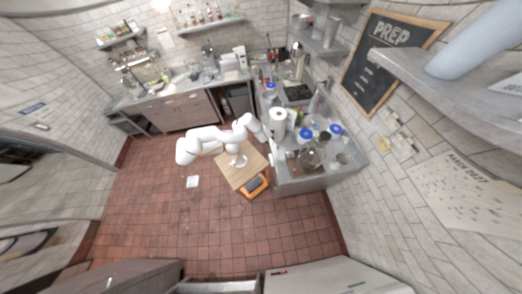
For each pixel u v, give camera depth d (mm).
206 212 1607
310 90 1304
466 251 361
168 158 2153
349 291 545
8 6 1112
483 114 201
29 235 988
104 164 1845
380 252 720
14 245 925
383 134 656
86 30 1278
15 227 1003
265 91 1347
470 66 240
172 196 1764
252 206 1603
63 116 1366
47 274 1035
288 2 1459
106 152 1913
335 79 991
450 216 379
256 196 1669
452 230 381
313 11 1042
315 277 847
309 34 995
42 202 1845
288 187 1008
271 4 1463
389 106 593
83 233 1353
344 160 837
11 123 1053
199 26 1382
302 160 900
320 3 918
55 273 1066
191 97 1770
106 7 1166
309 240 1327
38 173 2273
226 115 2609
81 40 1340
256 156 1071
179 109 1938
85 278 714
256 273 1200
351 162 894
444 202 392
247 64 1923
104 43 1324
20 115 1094
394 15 447
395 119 567
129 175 2028
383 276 627
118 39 1278
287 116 939
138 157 2236
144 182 1928
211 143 766
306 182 951
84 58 1501
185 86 1758
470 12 299
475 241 342
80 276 754
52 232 1056
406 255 546
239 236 1422
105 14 1208
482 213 319
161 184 1885
